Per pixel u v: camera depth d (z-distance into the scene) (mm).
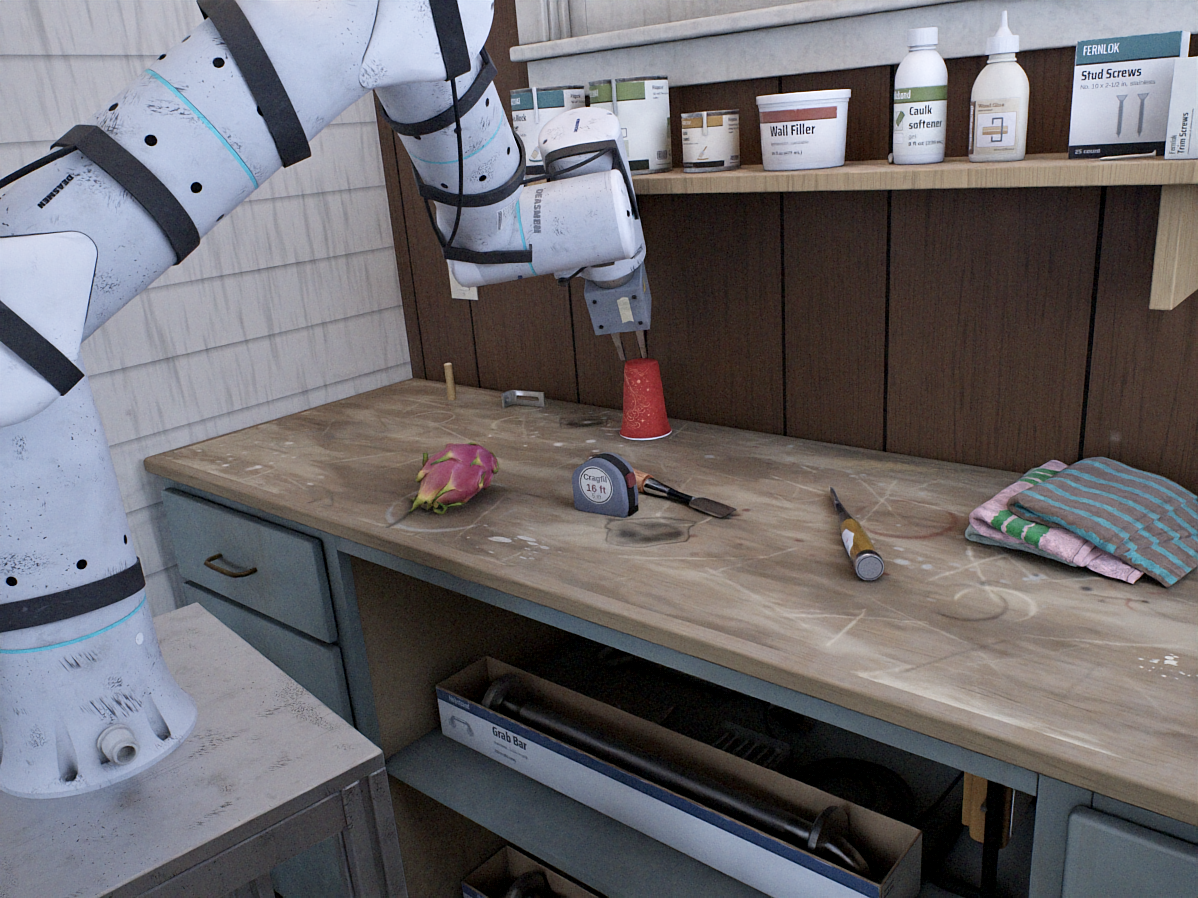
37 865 697
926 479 1229
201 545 1514
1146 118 938
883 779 1311
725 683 917
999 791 1038
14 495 713
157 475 1613
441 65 757
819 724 1438
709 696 1529
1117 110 949
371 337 1896
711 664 921
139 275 683
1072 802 726
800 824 1133
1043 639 850
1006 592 935
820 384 1390
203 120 664
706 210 1427
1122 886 698
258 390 1729
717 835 1156
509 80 1594
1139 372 1120
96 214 647
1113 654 819
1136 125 944
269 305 1720
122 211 653
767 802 1231
